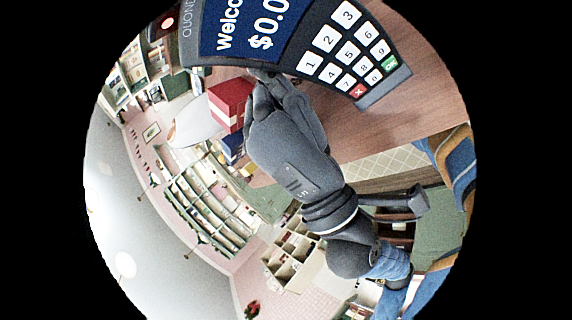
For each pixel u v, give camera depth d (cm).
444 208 27.7
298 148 8.6
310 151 8.7
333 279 94.0
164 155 203.2
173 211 194.4
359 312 36.4
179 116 23.9
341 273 8.5
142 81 46.0
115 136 85.4
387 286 12.5
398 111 9.0
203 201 225.5
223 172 213.1
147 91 141.7
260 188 240.5
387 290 11.7
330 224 8.9
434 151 19.7
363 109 11.9
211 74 25.9
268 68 6.3
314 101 17.0
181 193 195.3
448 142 11.1
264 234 282.9
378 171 100.1
